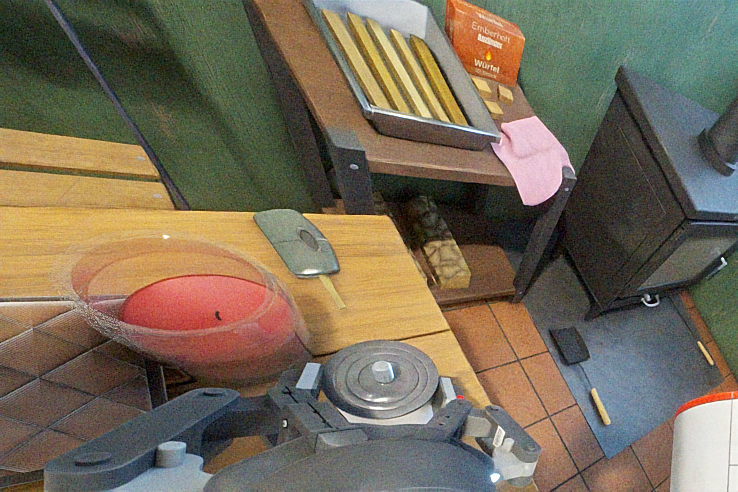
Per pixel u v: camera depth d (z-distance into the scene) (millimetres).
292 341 234
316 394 160
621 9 783
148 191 430
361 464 92
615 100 830
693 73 1057
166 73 541
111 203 408
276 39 461
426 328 333
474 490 105
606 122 874
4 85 479
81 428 184
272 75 568
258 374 238
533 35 744
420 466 99
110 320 187
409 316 327
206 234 257
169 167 649
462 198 1067
